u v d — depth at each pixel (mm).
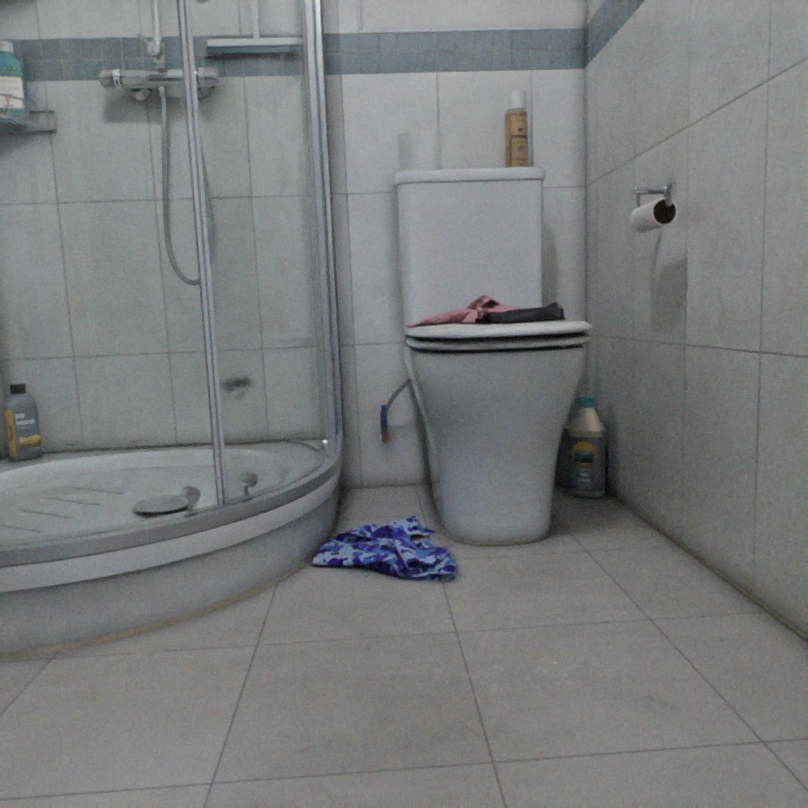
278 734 793
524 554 1336
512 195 1640
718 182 1144
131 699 879
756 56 1019
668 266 1347
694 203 1230
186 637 1044
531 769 715
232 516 1138
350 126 1771
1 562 972
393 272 1827
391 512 1651
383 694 867
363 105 1766
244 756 755
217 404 1131
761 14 1001
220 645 1014
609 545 1366
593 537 1417
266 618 1099
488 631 1024
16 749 785
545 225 1833
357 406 1870
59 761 760
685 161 1256
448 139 1789
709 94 1159
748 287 1069
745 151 1060
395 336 1850
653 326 1431
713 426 1199
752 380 1070
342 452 1747
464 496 1386
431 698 853
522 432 1309
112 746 783
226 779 719
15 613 999
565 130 1803
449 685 881
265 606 1144
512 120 1695
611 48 1590
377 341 1849
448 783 699
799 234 938
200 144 1079
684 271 1280
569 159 1814
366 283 1827
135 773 734
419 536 1467
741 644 955
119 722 829
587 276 1839
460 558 1328
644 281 1466
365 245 1813
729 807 650
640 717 797
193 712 844
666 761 719
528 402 1270
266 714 833
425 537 1459
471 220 1643
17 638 1004
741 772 698
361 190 1794
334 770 726
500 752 744
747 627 1004
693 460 1280
